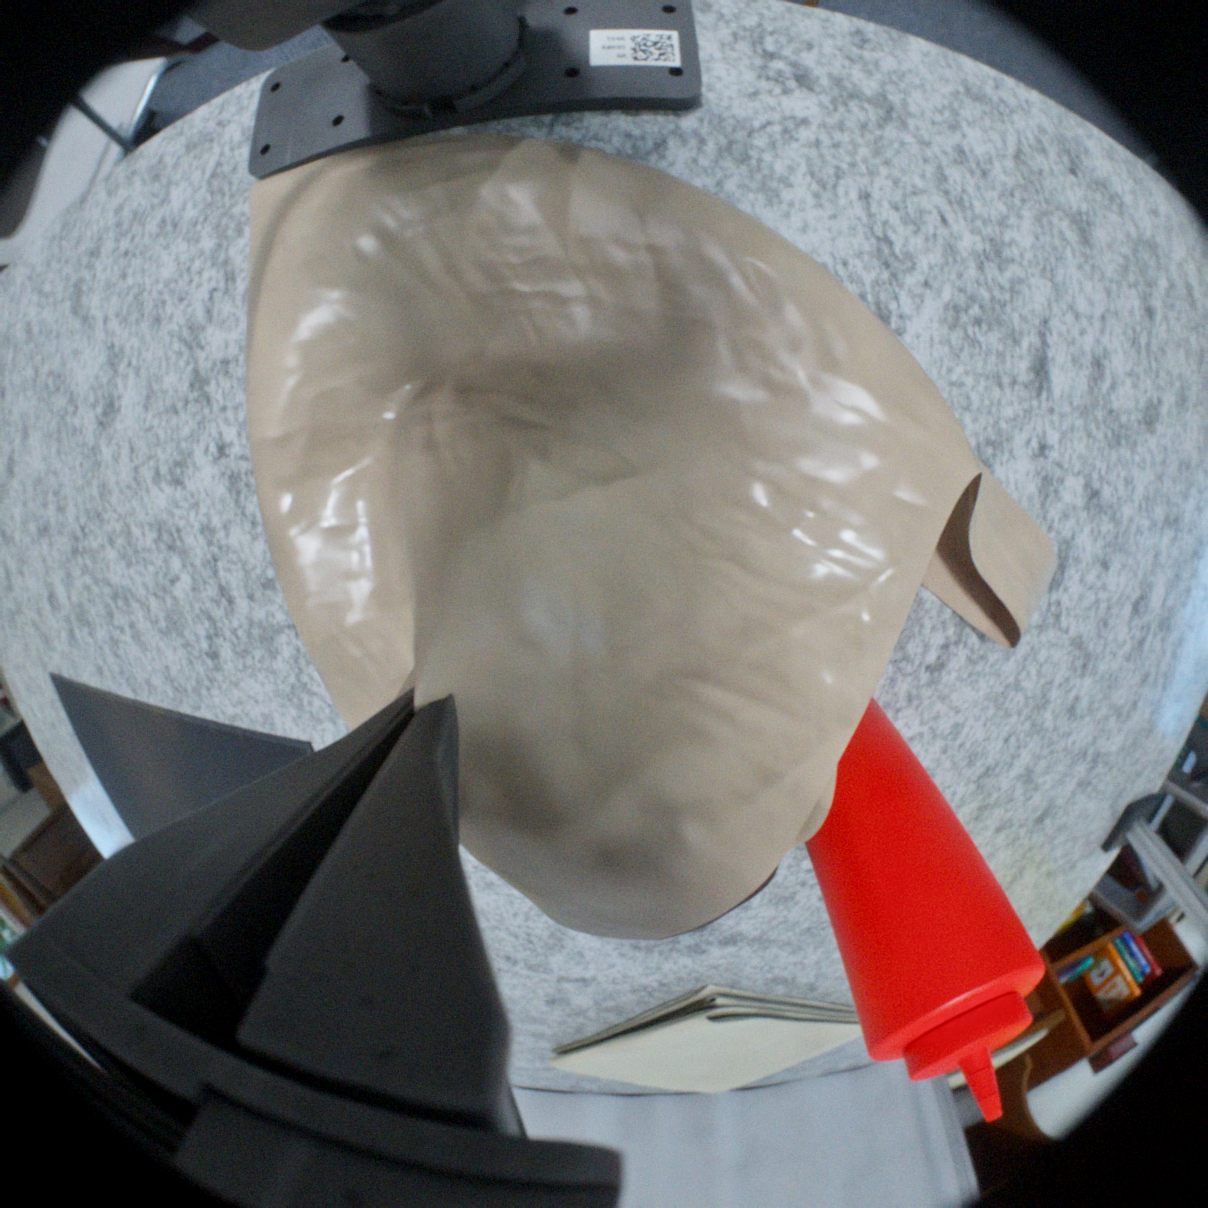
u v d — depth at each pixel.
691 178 0.140
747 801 0.103
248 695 0.241
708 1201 0.313
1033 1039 0.449
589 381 0.134
